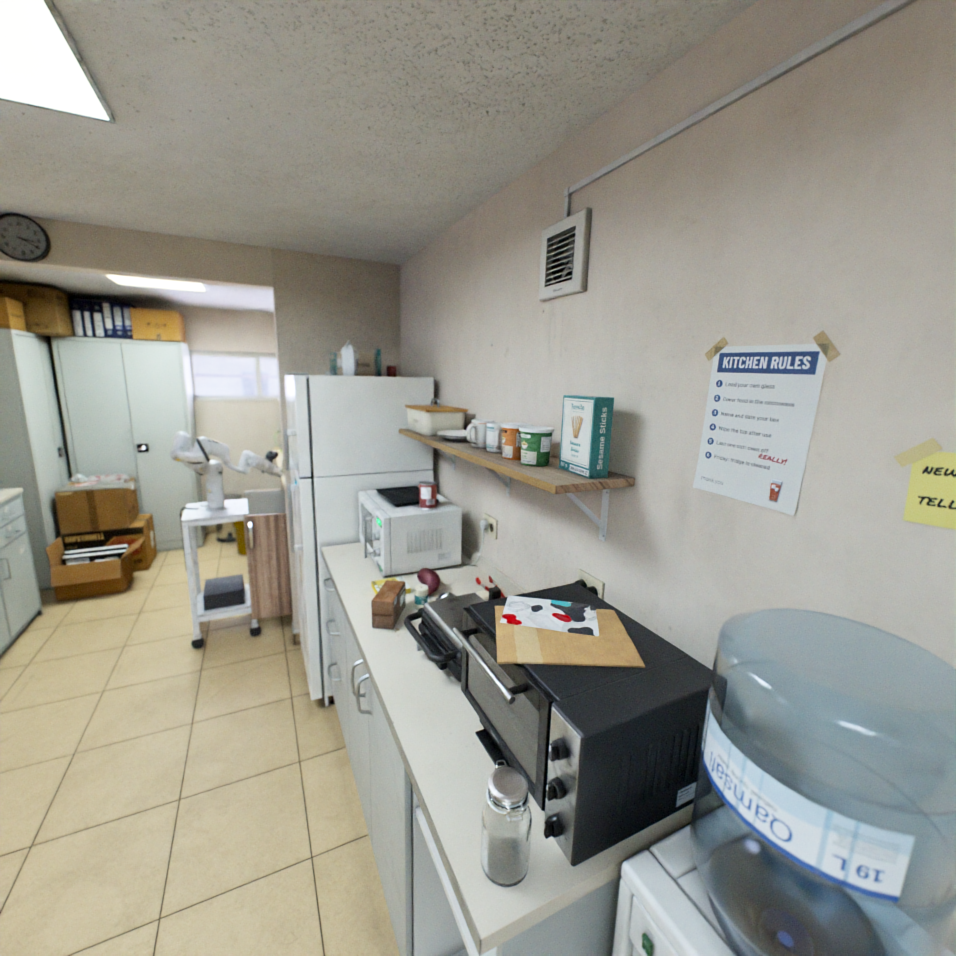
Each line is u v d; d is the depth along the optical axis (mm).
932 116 622
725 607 953
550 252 1397
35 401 3509
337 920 1449
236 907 1479
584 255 1249
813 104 748
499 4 835
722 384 924
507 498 1760
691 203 961
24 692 2444
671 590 1077
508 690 815
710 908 648
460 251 1990
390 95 1111
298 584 2643
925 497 653
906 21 639
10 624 2817
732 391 905
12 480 3382
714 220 917
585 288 1271
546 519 1529
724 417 925
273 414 5019
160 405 4180
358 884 1554
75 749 2083
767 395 844
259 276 2464
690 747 816
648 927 664
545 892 723
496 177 1548
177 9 863
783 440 825
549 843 800
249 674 2630
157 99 1148
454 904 912
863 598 731
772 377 834
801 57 749
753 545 889
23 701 2377
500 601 1108
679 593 1057
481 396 1901
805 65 755
